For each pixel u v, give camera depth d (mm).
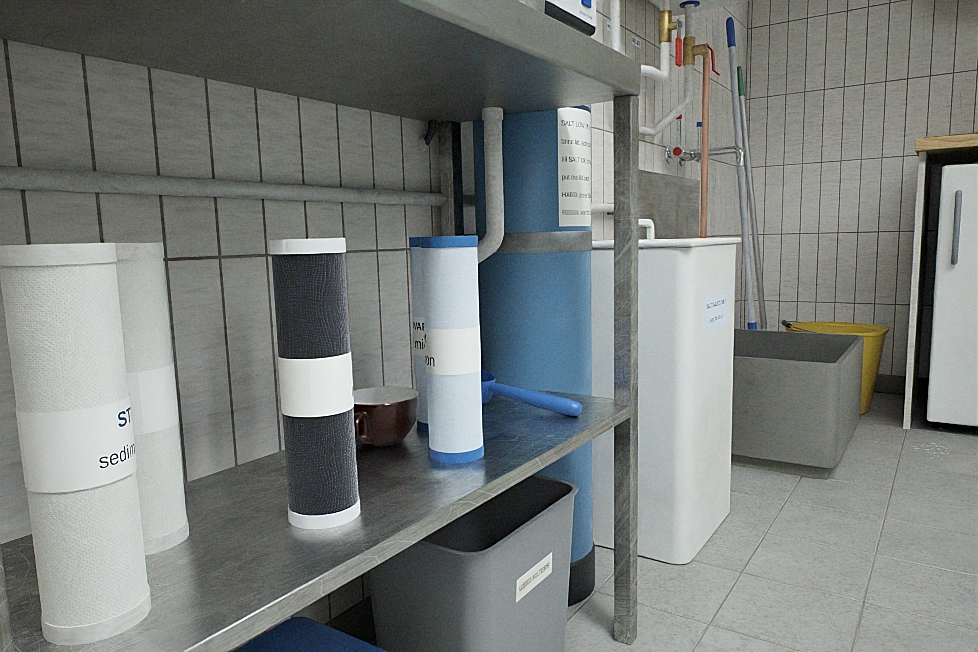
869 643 1038
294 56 703
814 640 1049
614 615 1056
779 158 2707
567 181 1072
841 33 2535
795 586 1209
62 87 670
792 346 2199
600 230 1698
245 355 861
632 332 984
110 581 436
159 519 556
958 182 1964
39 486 417
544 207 1066
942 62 2377
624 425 1005
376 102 948
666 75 1654
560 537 938
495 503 1064
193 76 783
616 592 1048
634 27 1801
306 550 553
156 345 546
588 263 1133
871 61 2493
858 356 1971
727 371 1442
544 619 923
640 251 1253
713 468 1394
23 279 399
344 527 596
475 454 767
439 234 1170
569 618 1129
